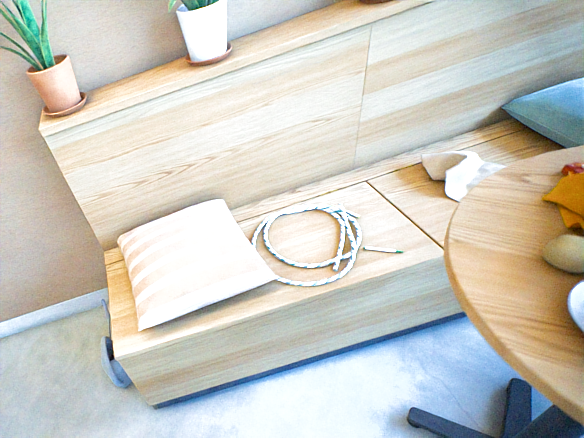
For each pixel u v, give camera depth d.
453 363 1.124
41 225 1.327
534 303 0.468
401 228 0.996
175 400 1.248
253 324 0.986
